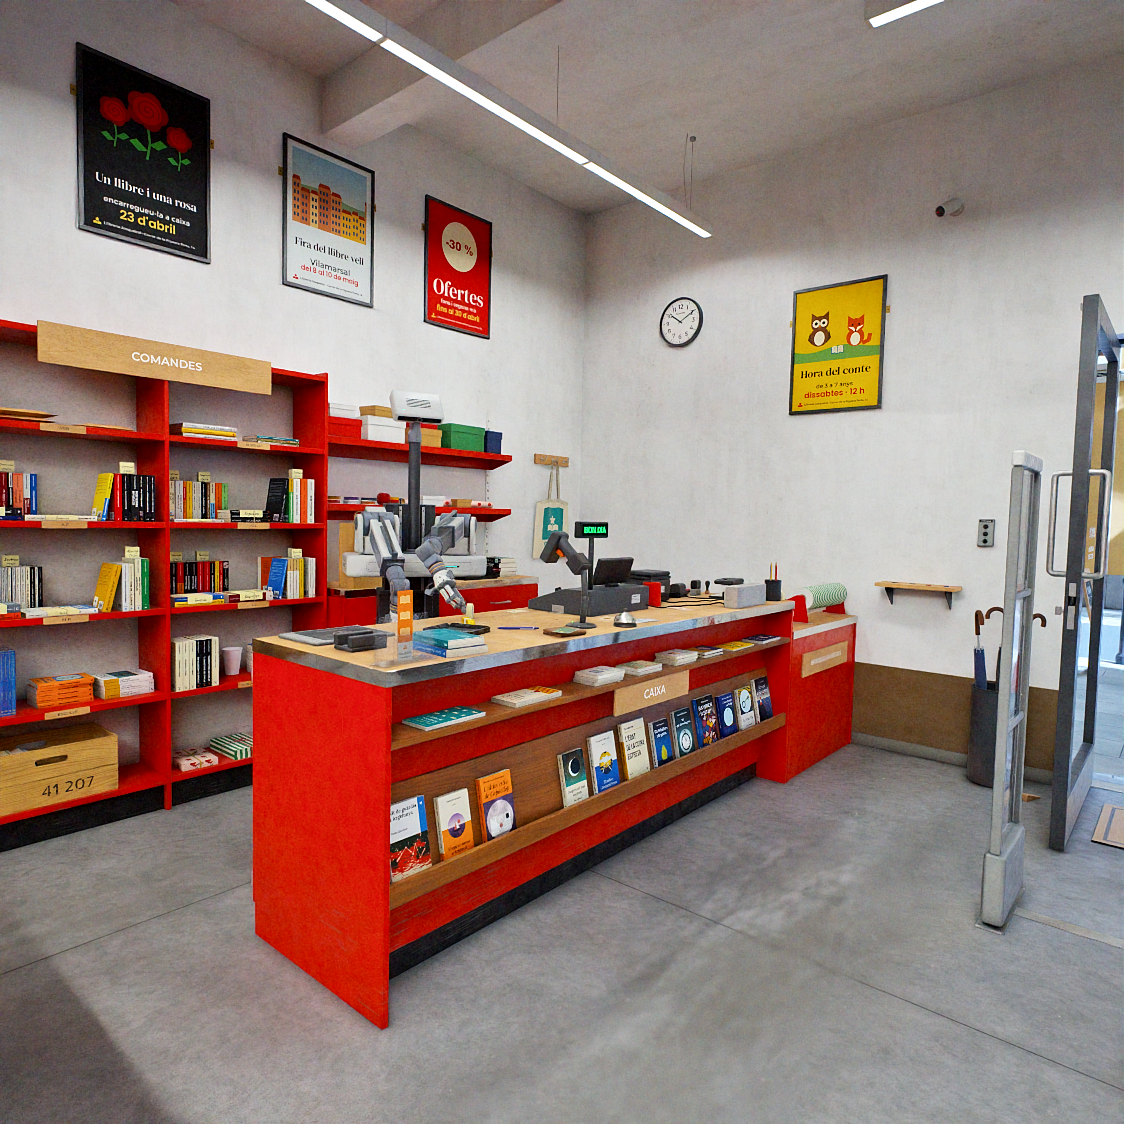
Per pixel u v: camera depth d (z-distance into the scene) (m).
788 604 3.565
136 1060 1.735
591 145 4.475
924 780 3.758
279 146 3.704
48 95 2.968
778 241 4.579
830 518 4.421
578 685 2.490
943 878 2.722
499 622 2.664
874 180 4.205
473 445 4.517
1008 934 2.358
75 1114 1.578
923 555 4.095
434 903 2.139
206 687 3.264
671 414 5.107
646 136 4.354
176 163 3.333
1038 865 2.844
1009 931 2.376
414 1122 1.578
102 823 3.004
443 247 4.508
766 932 2.337
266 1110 1.600
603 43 3.508
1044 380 3.710
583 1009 1.952
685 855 2.858
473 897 2.258
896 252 4.140
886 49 3.503
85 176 3.070
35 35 2.925
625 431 5.359
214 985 2.014
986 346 3.870
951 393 3.982
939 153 3.986
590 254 5.517
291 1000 1.960
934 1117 1.624
